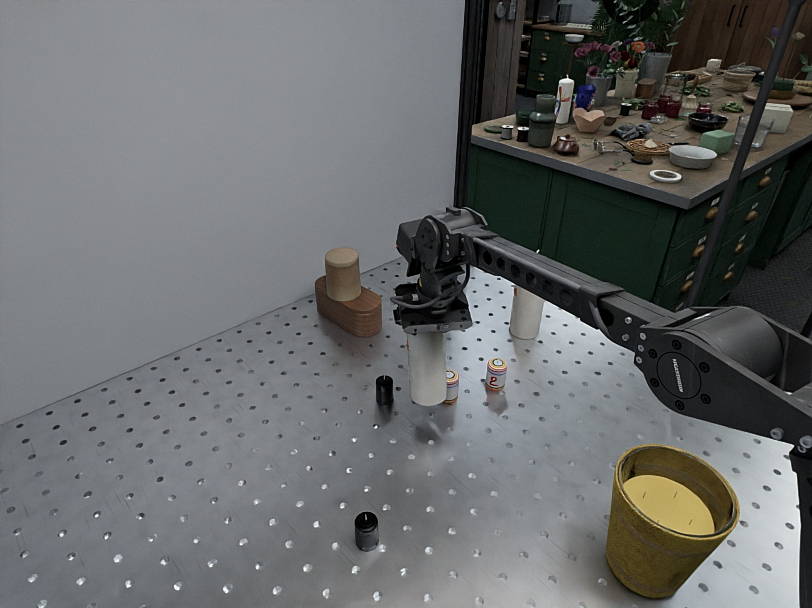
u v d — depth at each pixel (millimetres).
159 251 1080
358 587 756
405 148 1417
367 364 1171
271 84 1095
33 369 1009
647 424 1023
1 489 890
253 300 1287
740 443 984
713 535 636
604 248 2155
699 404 411
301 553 798
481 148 2454
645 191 1895
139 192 1007
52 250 948
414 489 895
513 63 4756
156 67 940
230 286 1227
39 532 825
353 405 1061
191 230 1108
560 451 966
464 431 1005
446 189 1596
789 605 738
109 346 1091
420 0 1257
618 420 1031
